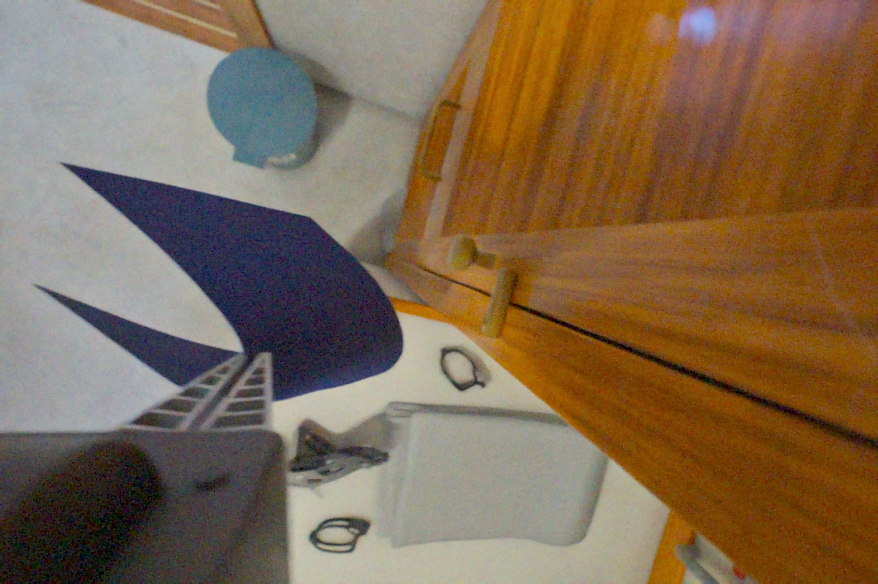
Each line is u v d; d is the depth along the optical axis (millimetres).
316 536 596
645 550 700
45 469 58
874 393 88
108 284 1328
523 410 636
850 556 86
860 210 99
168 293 1360
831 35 126
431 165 902
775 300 112
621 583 699
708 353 128
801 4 132
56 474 59
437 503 603
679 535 669
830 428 104
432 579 639
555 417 639
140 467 77
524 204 315
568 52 307
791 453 100
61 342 1323
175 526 78
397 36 932
